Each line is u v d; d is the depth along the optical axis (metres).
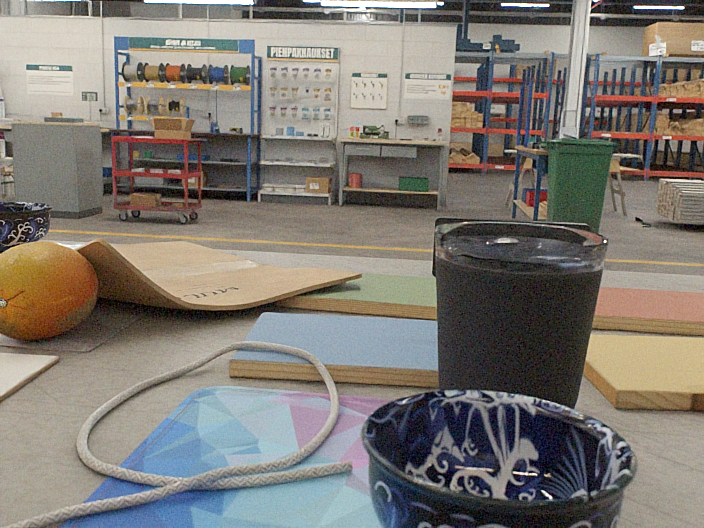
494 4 25.078
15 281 0.490
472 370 0.371
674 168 19.220
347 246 6.761
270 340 0.509
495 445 0.306
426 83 10.040
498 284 0.353
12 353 0.488
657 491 0.340
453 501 0.225
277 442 0.375
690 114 18.766
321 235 7.356
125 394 0.423
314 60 10.082
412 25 9.908
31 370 0.457
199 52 9.911
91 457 0.343
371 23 9.962
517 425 0.302
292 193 10.058
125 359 0.496
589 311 0.368
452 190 12.993
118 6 26.535
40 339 0.529
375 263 0.867
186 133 7.745
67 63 10.541
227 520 0.300
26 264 0.497
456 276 0.367
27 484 0.326
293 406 0.422
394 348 0.501
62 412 0.405
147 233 7.096
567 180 6.731
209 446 0.367
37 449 0.360
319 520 0.303
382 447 0.279
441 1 22.984
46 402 0.418
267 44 10.178
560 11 24.889
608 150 6.618
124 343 0.531
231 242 6.754
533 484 0.296
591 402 0.448
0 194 8.119
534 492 0.293
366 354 0.486
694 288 0.790
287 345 0.499
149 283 0.551
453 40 9.896
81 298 0.517
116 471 0.330
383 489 0.247
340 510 0.311
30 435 0.375
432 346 0.509
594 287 0.365
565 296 0.353
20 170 7.835
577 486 0.283
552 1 22.646
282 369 0.466
